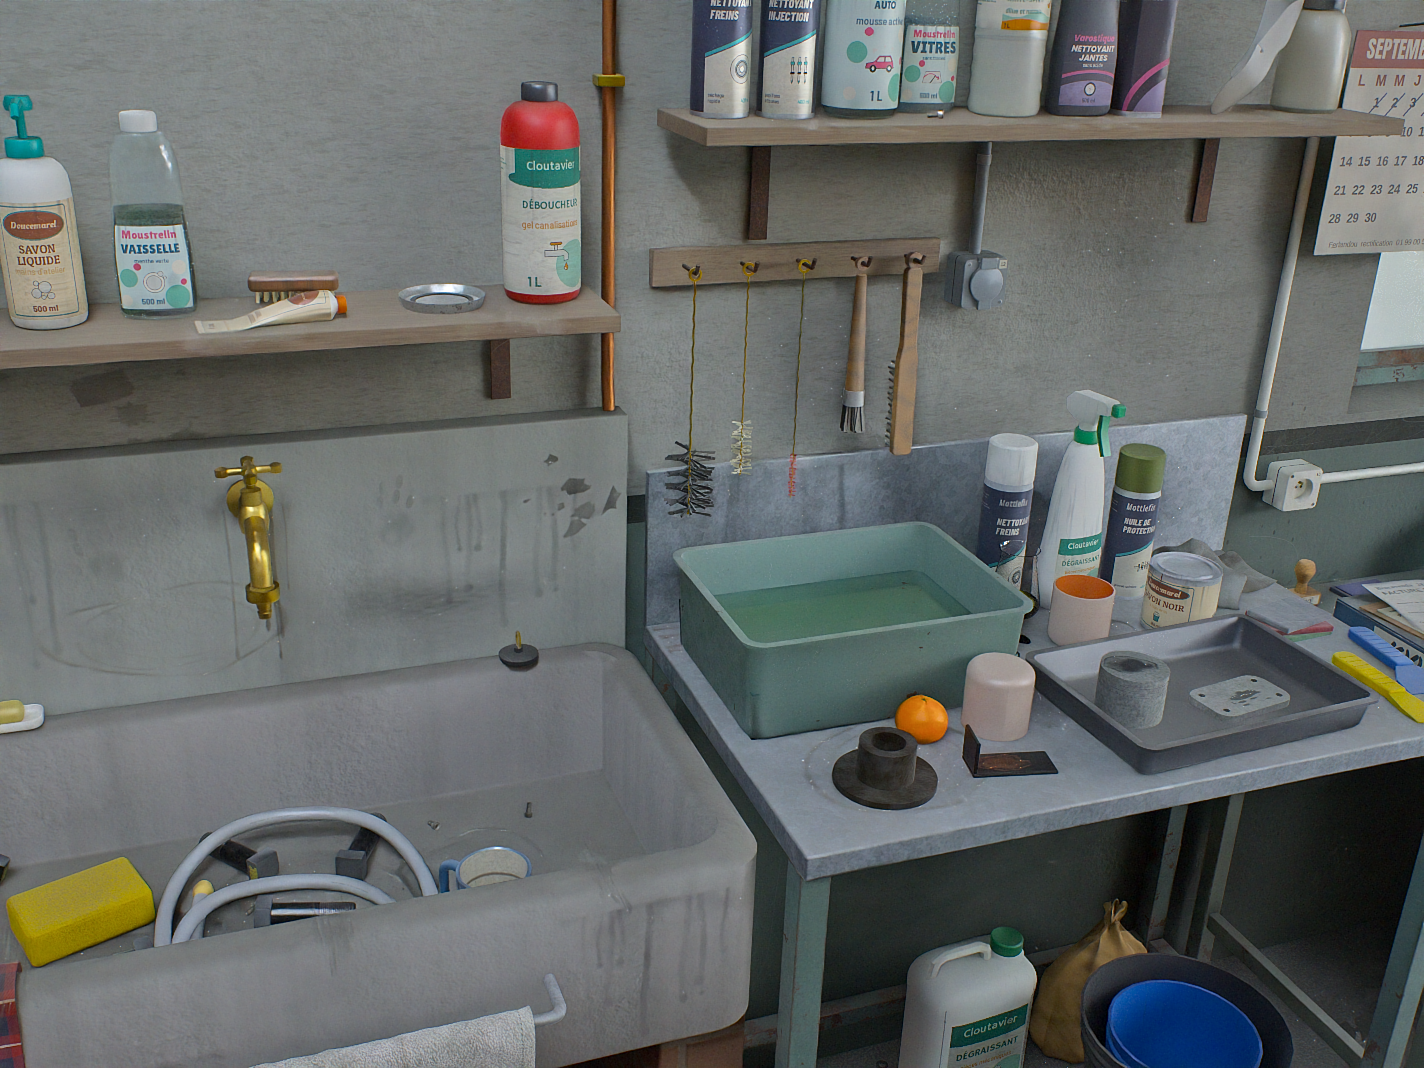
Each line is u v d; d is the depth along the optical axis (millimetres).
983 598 1790
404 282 1626
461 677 1749
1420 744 1700
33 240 1373
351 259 1595
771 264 1754
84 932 1501
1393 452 2272
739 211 1734
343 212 1573
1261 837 2518
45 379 1532
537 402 1737
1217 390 2099
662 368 1777
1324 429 2201
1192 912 2531
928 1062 2169
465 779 1802
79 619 1600
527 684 1780
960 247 1859
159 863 1654
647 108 1647
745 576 1850
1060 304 1946
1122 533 1988
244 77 1487
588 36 1593
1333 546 2305
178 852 1675
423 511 1694
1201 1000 2173
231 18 1462
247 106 1499
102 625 1612
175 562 1614
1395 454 2275
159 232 1425
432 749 1768
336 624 1710
